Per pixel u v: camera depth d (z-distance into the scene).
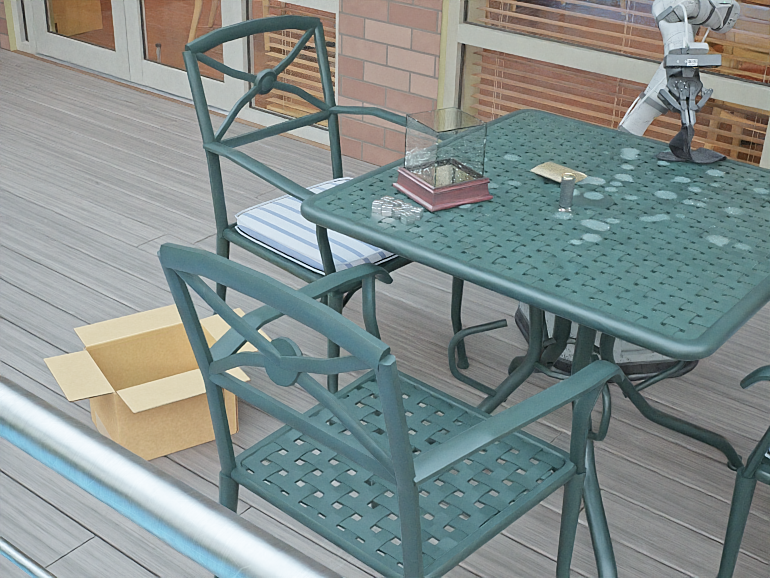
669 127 4.912
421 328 3.187
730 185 2.335
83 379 2.485
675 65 2.373
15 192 4.017
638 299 1.841
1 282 3.372
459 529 1.748
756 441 2.730
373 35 4.147
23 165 4.265
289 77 4.779
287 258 2.626
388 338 3.128
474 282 1.921
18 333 3.094
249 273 1.464
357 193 2.227
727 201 2.247
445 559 1.679
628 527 2.406
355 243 2.598
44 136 4.572
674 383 2.952
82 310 3.225
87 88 5.199
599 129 2.637
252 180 4.193
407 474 1.483
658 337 1.722
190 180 4.175
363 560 1.689
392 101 4.205
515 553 2.319
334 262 2.523
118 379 2.704
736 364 3.051
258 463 1.890
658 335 1.728
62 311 3.217
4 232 3.700
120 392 2.435
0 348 3.017
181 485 0.883
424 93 4.092
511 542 2.351
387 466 1.511
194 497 0.868
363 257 2.546
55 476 2.511
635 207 2.203
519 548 2.334
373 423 2.008
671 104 2.425
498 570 2.271
